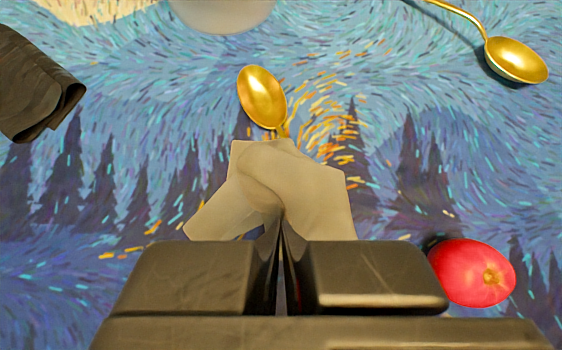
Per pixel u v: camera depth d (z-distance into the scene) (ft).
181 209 0.759
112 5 0.878
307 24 0.883
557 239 0.770
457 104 0.842
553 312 0.732
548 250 0.764
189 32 0.866
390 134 0.818
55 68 0.776
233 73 0.843
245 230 0.731
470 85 0.856
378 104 0.836
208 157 0.789
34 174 0.767
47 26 0.857
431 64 0.867
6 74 0.762
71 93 0.807
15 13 0.863
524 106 0.847
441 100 0.844
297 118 0.820
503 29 0.899
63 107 0.800
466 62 0.872
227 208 0.736
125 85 0.826
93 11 0.872
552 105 0.850
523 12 0.914
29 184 0.761
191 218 0.731
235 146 0.794
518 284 0.744
